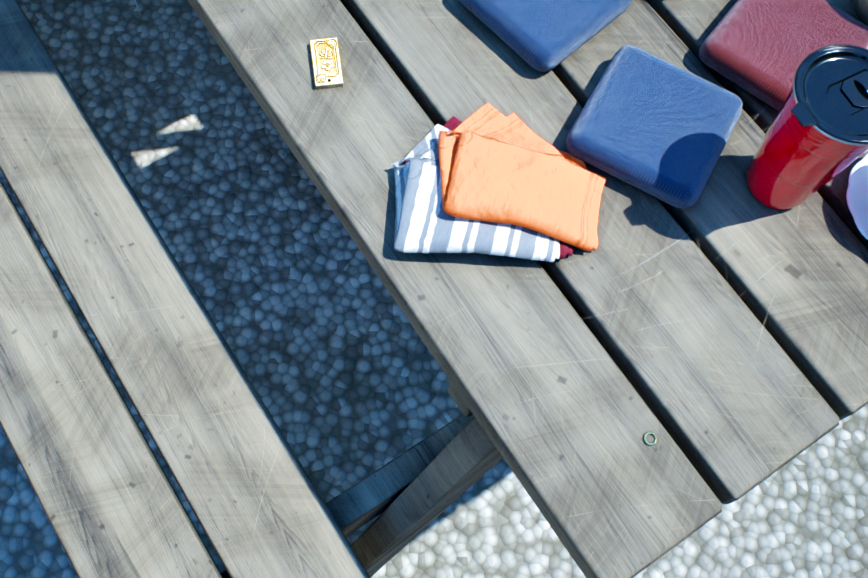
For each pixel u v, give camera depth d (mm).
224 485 1139
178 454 1151
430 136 979
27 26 1376
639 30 1048
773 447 876
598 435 874
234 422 1168
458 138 959
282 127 990
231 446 1157
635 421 881
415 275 928
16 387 1174
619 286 931
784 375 903
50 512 1119
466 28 1041
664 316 921
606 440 873
